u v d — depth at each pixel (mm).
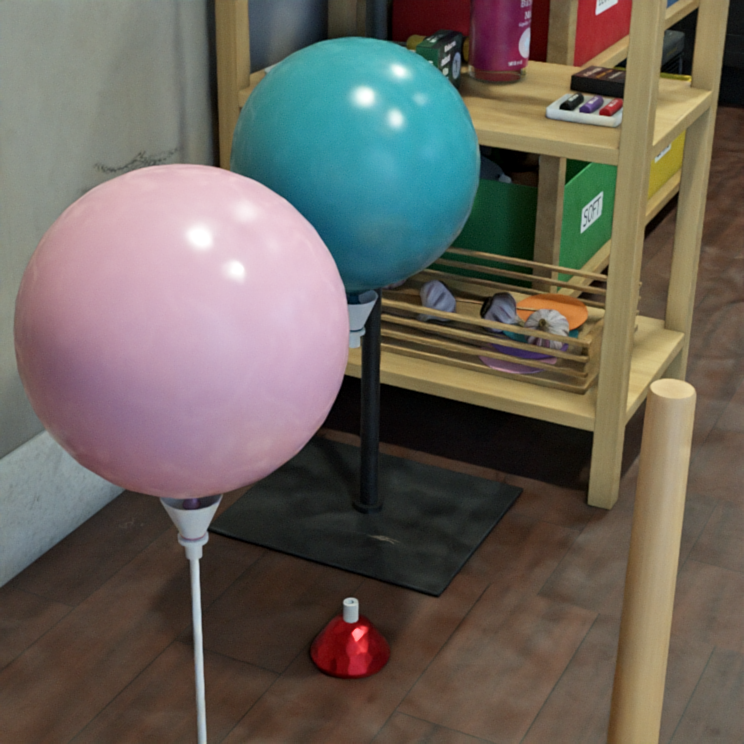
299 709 1456
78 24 1578
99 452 918
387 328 1963
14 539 1643
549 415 1789
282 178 1218
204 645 1547
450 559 1690
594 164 2298
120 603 1613
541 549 1722
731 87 3442
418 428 1986
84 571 1667
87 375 888
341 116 1201
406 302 2043
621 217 1648
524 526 1767
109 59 1641
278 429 923
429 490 1828
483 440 1959
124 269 882
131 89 1690
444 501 1805
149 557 1695
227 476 935
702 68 1838
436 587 1639
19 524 1645
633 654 1097
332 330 939
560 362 1877
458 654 1540
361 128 1199
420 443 1949
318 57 1238
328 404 962
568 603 1625
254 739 1415
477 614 1604
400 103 1212
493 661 1530
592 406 1788
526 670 1517
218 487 948
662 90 1840
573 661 1532
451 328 1867
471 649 1548
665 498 1038
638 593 1075
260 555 1702
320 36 2076
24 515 1650
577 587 1653
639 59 1570
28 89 1525
